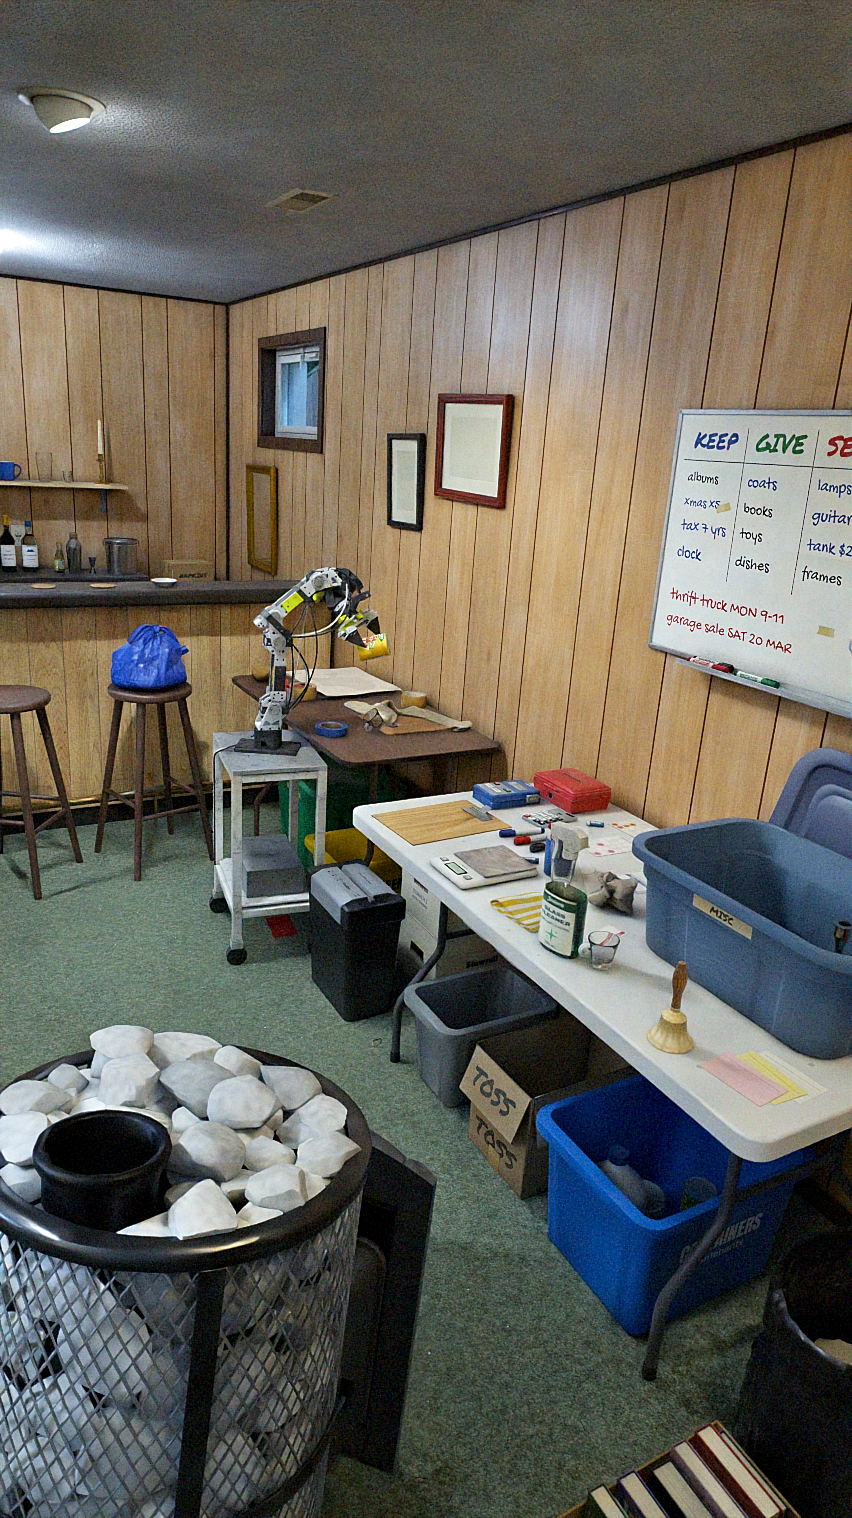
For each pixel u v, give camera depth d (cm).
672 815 268.7
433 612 375.8
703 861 212.1
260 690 387.9
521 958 199.8
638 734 277.8
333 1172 118.5
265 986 316.3
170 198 305.9
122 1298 101.6
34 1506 104.3
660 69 179.1
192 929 349.2
